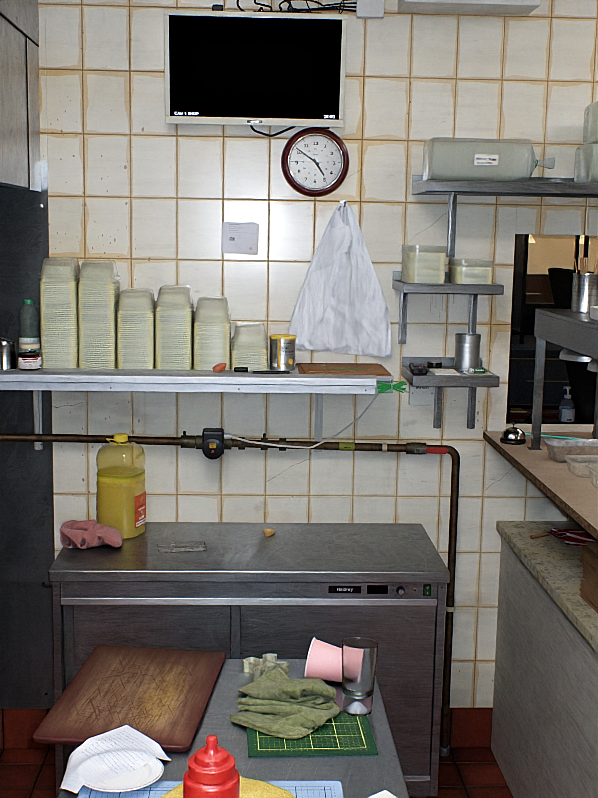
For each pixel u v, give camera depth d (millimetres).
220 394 3605
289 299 3564
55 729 1991
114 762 1874
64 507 3645
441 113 3489
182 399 3603
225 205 3508
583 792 2775
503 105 3494
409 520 3701
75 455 3619
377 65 3457
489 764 3724
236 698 2164
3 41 2943
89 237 3506
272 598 3179
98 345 3364
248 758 1918
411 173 3516
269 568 3164
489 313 3599
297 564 3207
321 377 3288
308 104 3372
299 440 3641
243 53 3317
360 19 3433
